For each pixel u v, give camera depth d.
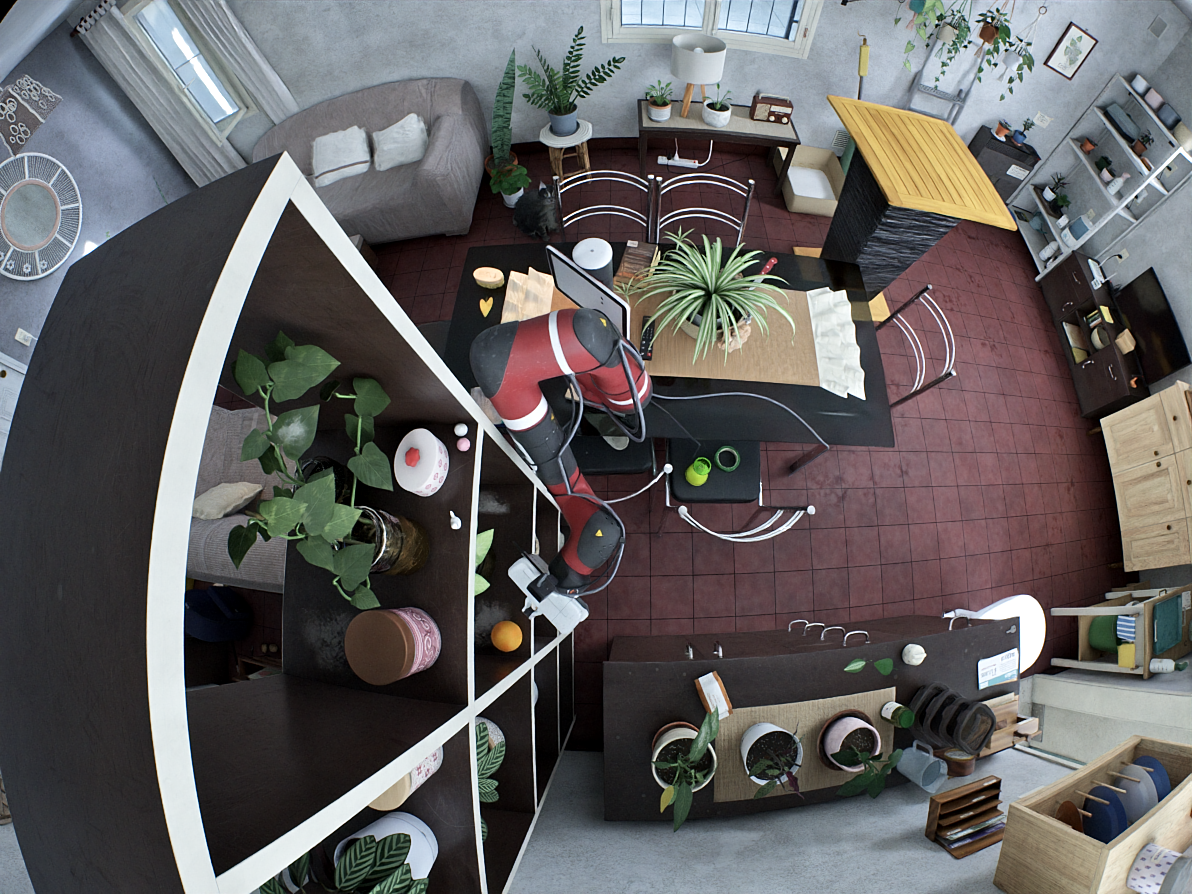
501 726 1.000
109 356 0.174
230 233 0.191
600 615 1.993
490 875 0.653
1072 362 2.252
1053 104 1.567
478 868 0.524
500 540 1.115
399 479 0.625
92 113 0.986
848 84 2.015
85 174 1.144
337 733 0.402
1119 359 1.794
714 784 1.101
